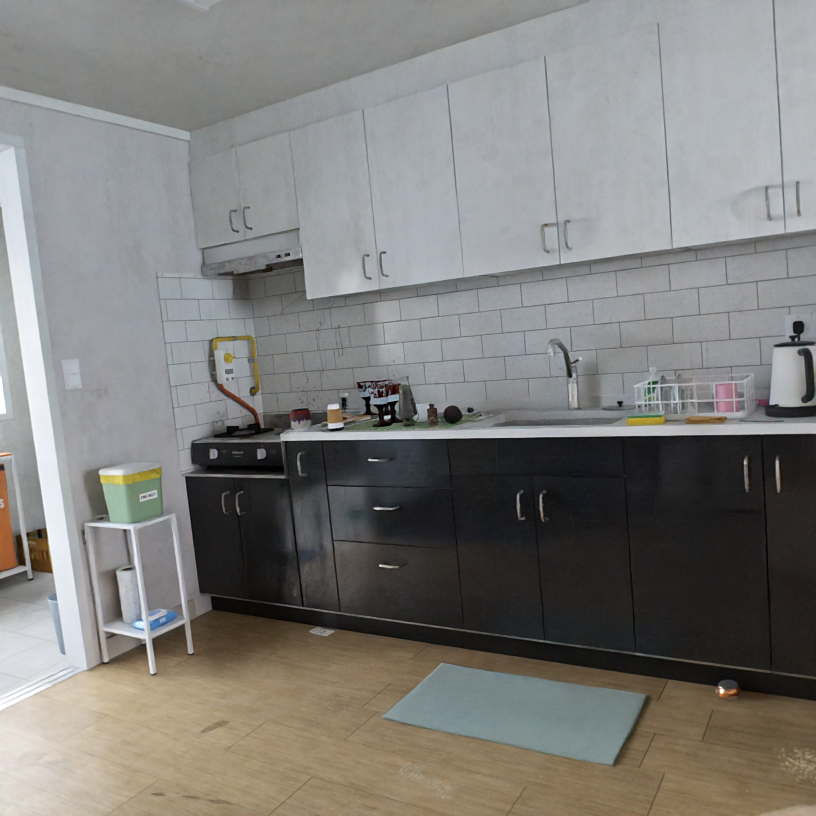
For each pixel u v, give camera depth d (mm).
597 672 2547
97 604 2991
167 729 2427
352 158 3034
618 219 2516
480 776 2008
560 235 2628
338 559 3029
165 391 3366
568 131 2564
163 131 3374
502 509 2611
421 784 1997
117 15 2275
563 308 2986
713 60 2300
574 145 2560
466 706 2392
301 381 3739
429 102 2822
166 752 2283
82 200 3026
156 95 2992
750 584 2213
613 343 2900
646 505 2345
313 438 2987
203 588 3479
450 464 2696
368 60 2841
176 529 2982
